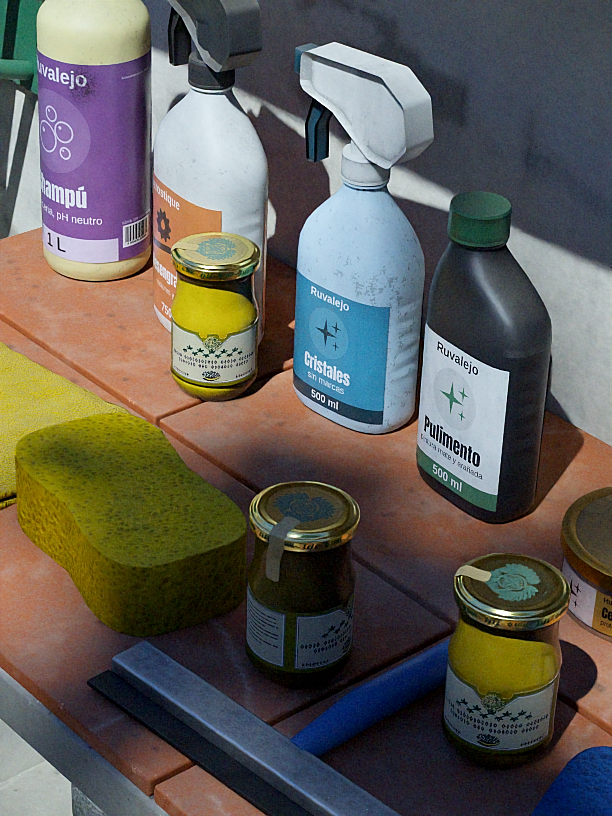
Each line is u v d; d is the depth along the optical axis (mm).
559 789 1062
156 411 1428
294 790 1075
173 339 1429
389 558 1285
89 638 1204
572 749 1133
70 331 1523
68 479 1257
